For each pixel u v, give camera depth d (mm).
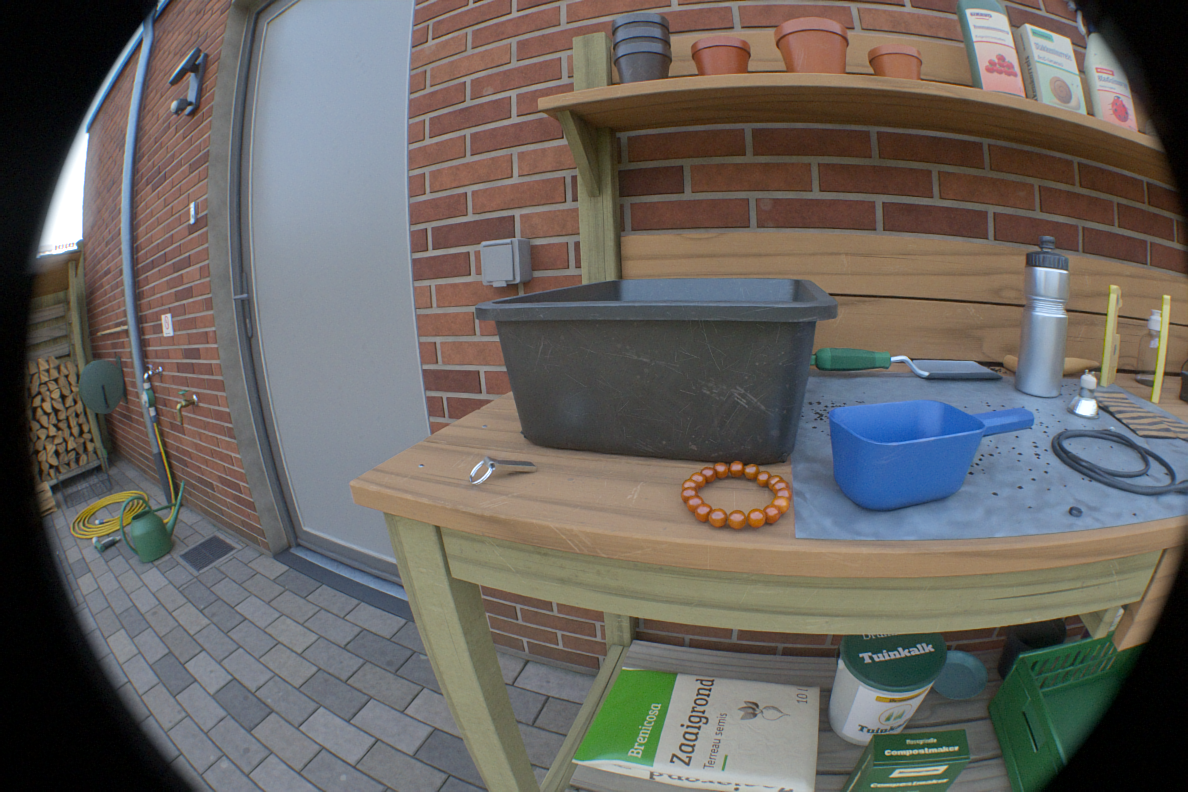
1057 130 436
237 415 1452
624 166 813
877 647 648
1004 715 516
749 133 735
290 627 1188
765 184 747
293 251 1299
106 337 1999
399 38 1018
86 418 2114
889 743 446
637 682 807
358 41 1056
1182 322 466
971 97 438
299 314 1348
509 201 888
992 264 618
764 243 735
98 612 900
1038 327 450
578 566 331
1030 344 465
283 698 895
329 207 1212
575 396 393
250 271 1380
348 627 1243
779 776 533
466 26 819
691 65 692
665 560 281
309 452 1491
